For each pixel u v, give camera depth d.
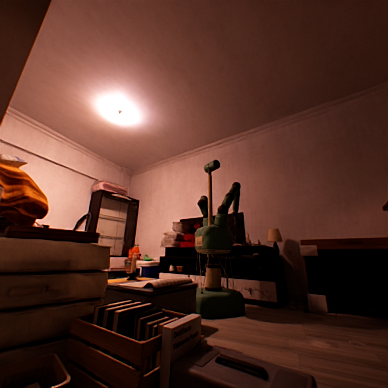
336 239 2.199
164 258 3.204
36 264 0.888
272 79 2.391
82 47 2.057
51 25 1.863
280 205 2.816
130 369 0.626
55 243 0.956
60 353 0.891
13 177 1.653
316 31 1.878
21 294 0.813
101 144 3.856
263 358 1.027
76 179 3.912
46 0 0.677
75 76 2.393
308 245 2.161
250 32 1.895
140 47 2.048
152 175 4.689
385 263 1.804
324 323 1.596
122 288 1.357
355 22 1.802
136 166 4.783
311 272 2.103
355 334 1.373
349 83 2.429
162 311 0.988
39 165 3.327
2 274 0.818
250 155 3.320
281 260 2.447
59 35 1.947
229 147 3.617
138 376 0.602
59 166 3.634
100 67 2.273
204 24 1.836
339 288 1.938
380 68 2.232
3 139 2.871
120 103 2.807
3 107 0.530
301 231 2.574
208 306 1.702
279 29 1.866
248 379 0.546
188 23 1.830
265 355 1.058
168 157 4.322
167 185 4.292
